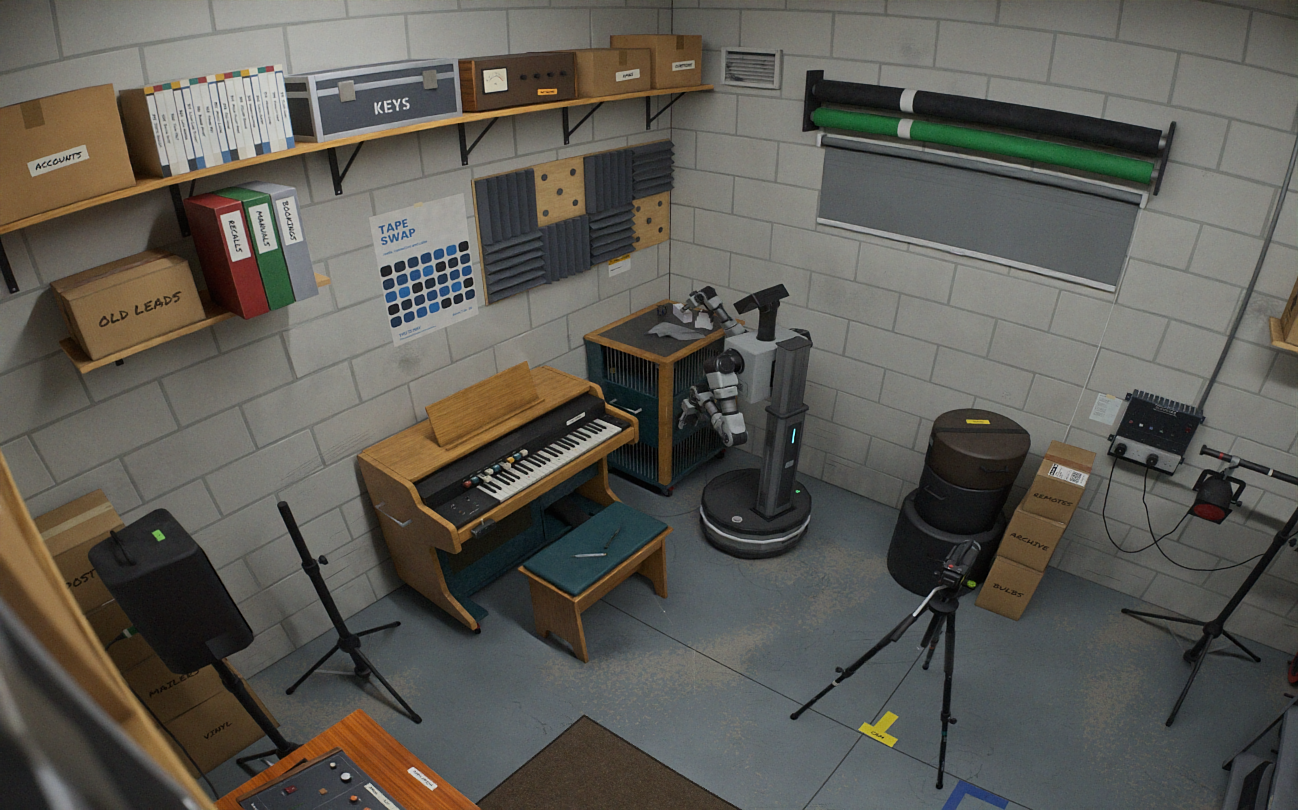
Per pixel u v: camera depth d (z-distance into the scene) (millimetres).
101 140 1441
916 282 3154
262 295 1849
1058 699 2647
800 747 2528
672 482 3842
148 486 2137
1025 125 2429
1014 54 2414
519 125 2811
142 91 1480
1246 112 1998
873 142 2952
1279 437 2409
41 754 131
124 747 263
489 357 3202
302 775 1444
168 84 1511
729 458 4257
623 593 3284
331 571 2911
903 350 3360
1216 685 2601
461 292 2932
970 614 3118
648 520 3012
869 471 3821
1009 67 2452
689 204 3705
